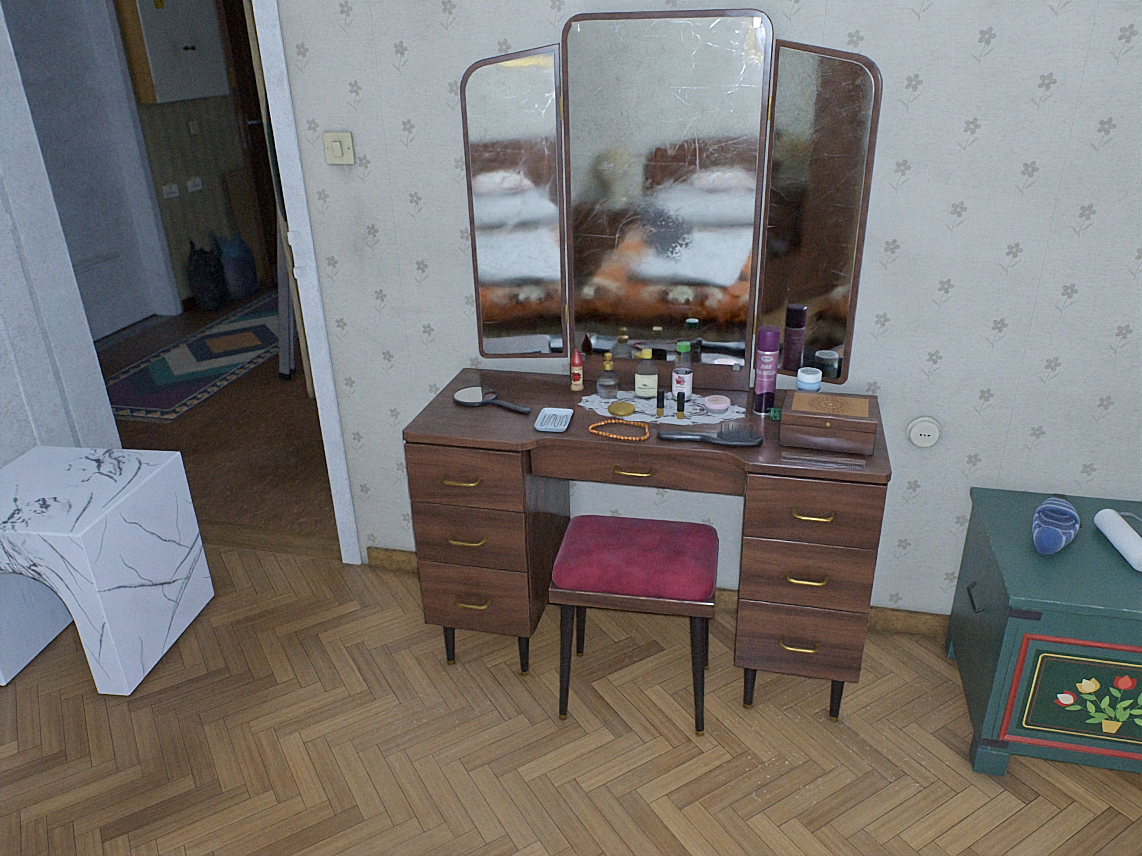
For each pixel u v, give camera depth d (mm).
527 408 2111
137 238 5178
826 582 1907
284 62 2178
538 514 2172
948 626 2358
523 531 2067
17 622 2354
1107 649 1780
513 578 2133
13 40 4259
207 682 2319
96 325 4921
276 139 2264
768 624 2014
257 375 4387
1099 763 1898
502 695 2250
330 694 2267
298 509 3148
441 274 2328
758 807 1911
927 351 2112
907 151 1937
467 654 2400
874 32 1856
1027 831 1840
